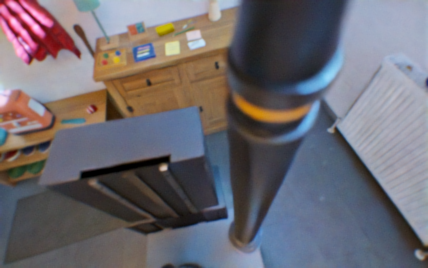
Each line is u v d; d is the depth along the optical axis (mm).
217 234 571
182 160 283
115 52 1124
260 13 63
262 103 89
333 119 1757
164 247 566
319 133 1705
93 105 1407
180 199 420
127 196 361
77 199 337
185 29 1230
